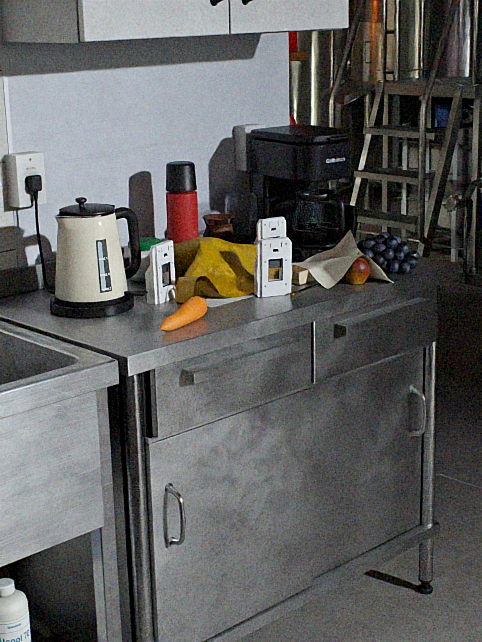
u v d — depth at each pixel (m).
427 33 6.971
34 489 2.071
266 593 2.612
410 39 7.030
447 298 6.051
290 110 8.576
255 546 2.557
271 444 2.531
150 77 2.811
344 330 2.600
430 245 6.285
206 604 2.480
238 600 2.550
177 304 2.518
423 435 2.961
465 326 5.535
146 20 2.398
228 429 2.429
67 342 2.294
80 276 2.415
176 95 2.877
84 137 2.708
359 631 2.904
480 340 5.307
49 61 2.604
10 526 2.049
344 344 2.609
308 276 2.676
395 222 6.389
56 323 2.392
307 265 2.714
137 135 2.815
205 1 2.499
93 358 2.154
